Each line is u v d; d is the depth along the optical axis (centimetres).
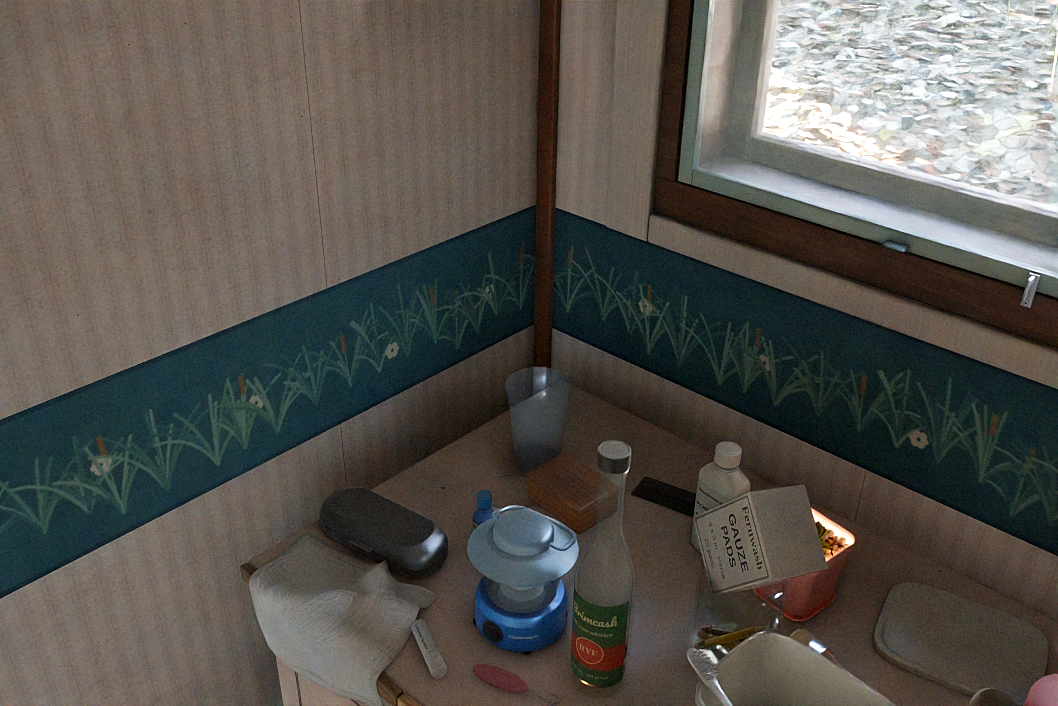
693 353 131.4
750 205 116.2
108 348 98.4
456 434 144.8
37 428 95.8
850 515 123.6
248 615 126.2
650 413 140.9
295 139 106.0
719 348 128.1
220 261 104.5
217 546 118.2
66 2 84.1
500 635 98.3
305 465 124.3
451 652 99.7
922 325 106.0
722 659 85.6
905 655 99.1
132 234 96.0
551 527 97.5
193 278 102.8
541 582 94.3
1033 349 98.9
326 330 118.9
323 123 108.0
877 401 115.0
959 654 99.3
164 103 93.7
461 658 99.0
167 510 110.8
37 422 95.6
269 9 98.4
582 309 142.6
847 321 113.9
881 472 118.2
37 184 87.7
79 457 100.3
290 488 123.8
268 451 118.9
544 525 97.6
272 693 134.9
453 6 115.7
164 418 106.2
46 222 89.4
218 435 112.4
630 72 119.8
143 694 117.8
